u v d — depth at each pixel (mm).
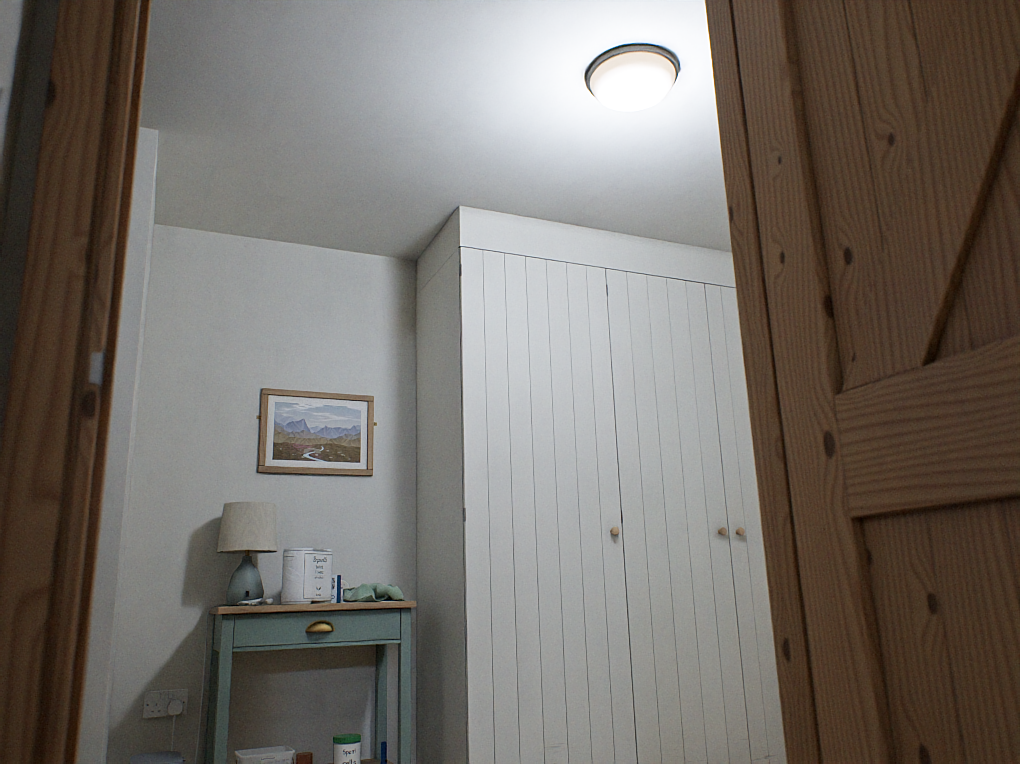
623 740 3047
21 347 836
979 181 958
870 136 1144
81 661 840
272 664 3175
